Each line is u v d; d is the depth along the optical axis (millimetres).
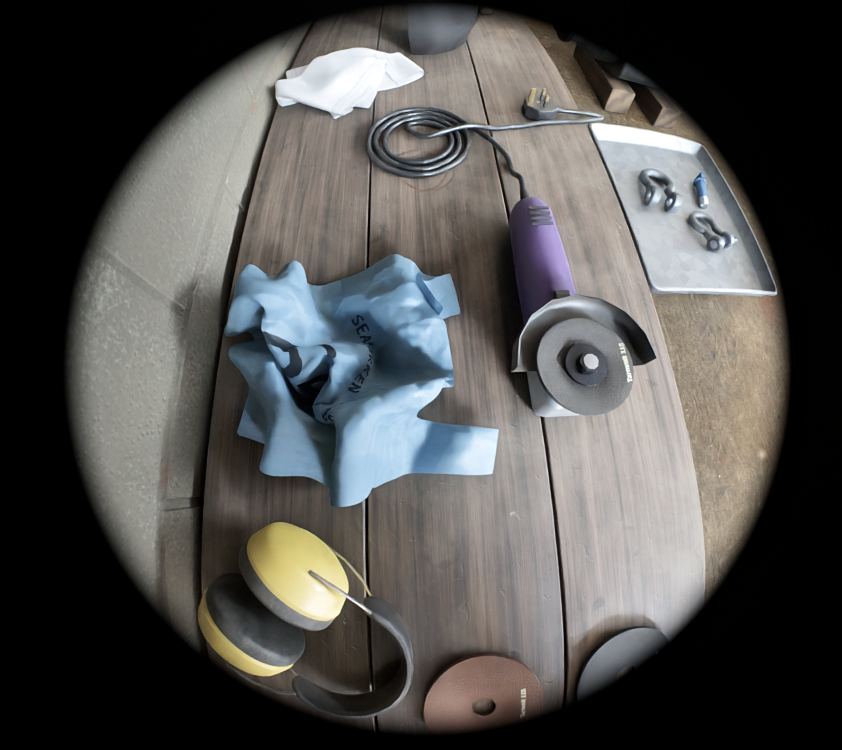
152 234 270
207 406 355
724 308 555
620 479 314
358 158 450
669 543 293
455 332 364
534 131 471
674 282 566
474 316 370
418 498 310
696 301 559
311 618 220
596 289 382
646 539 295
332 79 484
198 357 343
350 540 298
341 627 274
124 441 234
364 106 483
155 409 274
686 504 305
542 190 431
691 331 539
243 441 327
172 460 291
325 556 253
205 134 337
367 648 268
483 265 391
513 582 286
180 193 306
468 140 451
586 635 269
